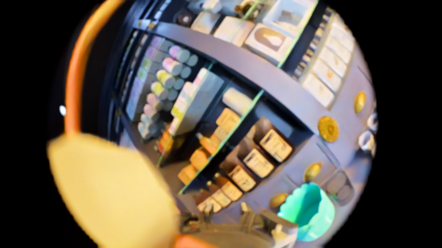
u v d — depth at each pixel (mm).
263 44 406
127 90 914
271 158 500
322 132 287
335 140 267
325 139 285
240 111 486
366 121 184
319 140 308
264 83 386
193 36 507
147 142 907
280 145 405
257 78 396
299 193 324
